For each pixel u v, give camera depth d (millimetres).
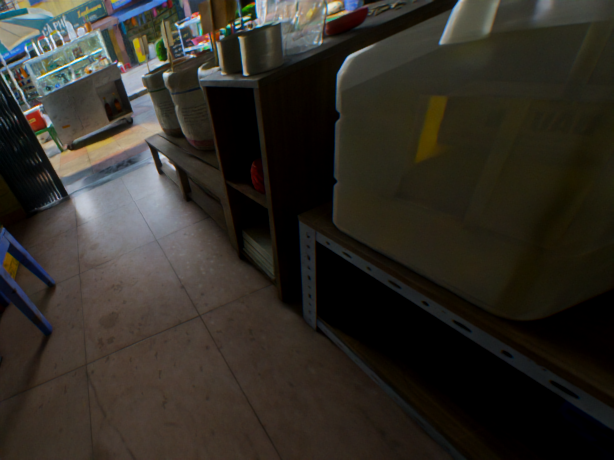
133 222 1473
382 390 559
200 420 633
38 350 988
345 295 675
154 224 1380
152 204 1557
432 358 519
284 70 481
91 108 3257
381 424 521
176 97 1171
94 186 2140
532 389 443
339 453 510
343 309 650
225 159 784
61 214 1931
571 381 257
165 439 628
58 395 816
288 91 502
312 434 545
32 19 4333
